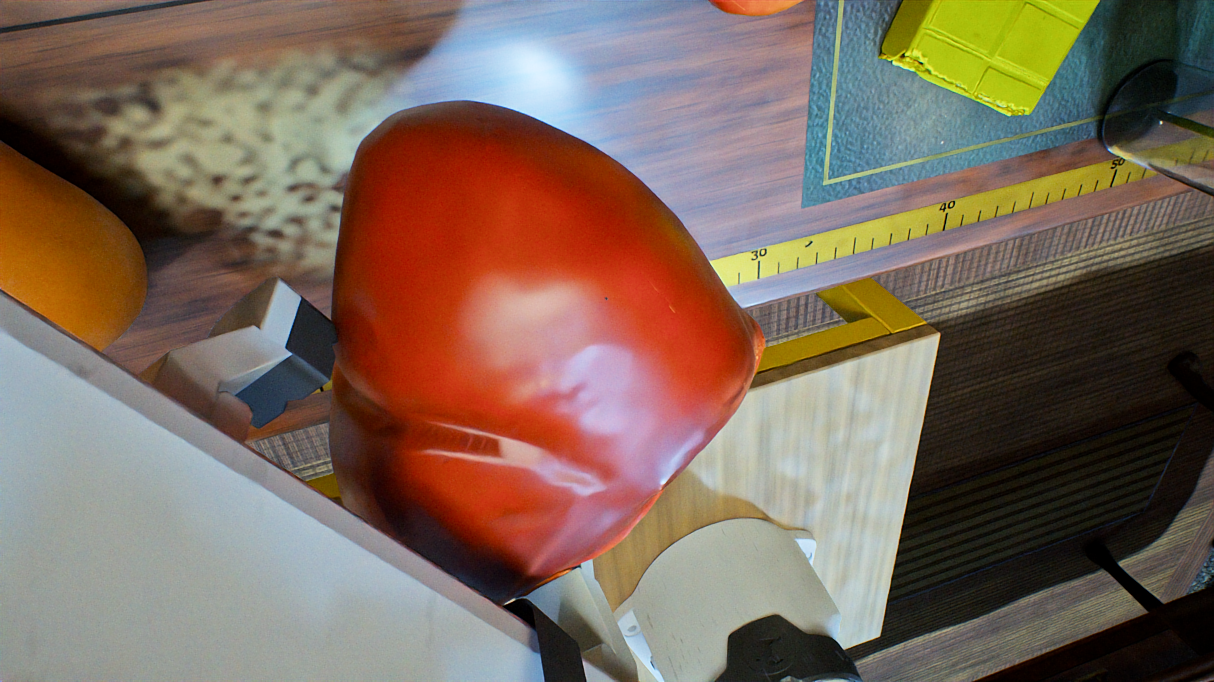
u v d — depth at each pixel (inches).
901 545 88.02
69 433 2.98
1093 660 57.47
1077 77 13.86
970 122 13.68
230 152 10.21
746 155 12.66
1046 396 80.61
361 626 3.74
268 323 4.88
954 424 78.36
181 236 10.64
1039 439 84.80
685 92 11.72
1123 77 14.19
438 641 4.15
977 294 68.51
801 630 21.88
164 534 3.10
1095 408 84.78
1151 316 78.42
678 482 22.78
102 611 2.75
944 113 13.40
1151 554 110.83
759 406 22.02
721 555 23.68
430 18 10.07
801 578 23.97
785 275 14.35
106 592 2.79
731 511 24.34
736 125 12.30
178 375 3.98
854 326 23.48
